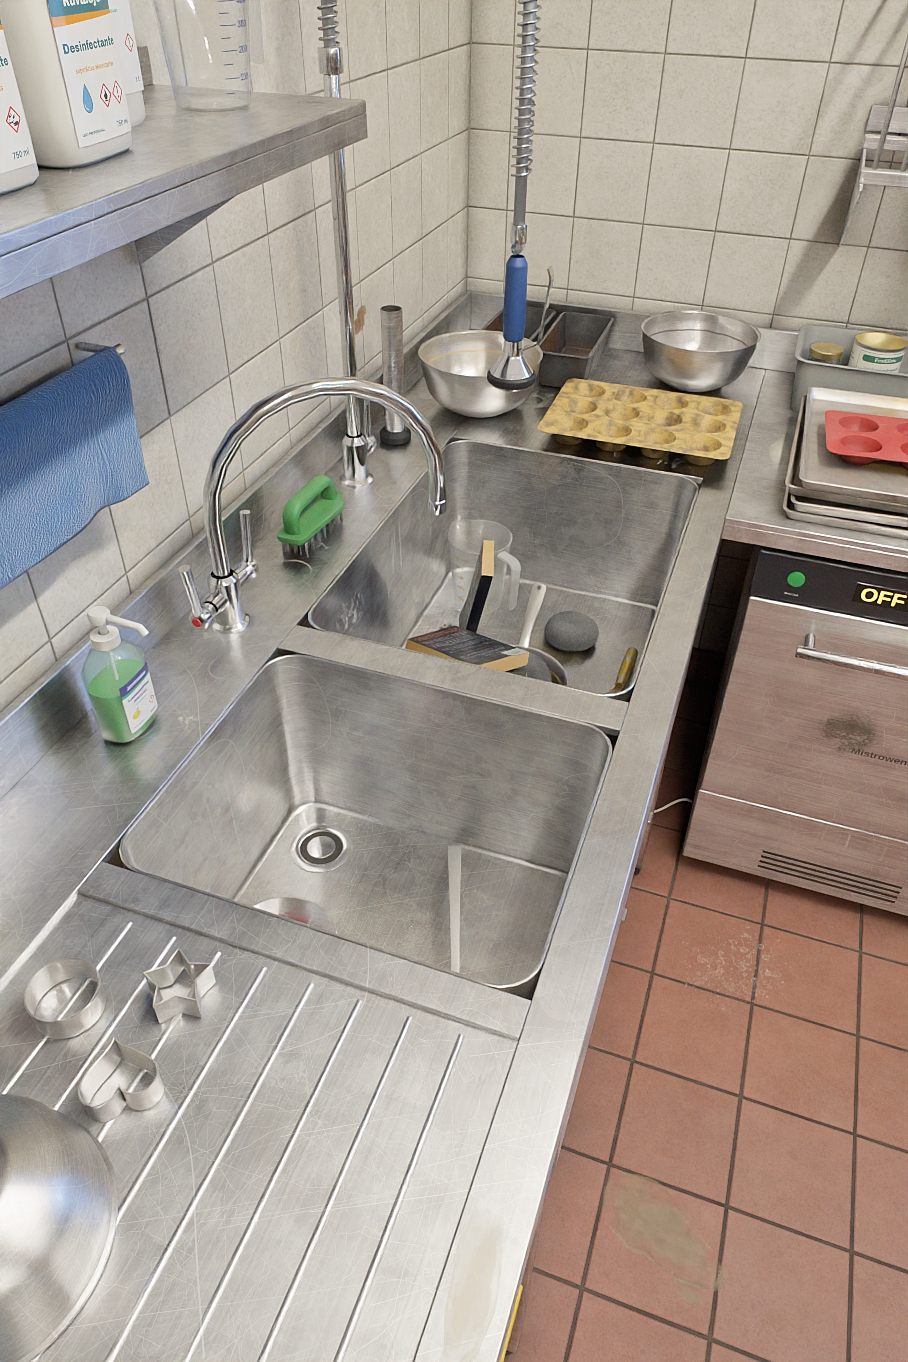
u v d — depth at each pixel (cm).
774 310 198.4
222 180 77.0
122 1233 71.5
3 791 104.8
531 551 185.4
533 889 130.5
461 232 206.8
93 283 102.9
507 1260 69.8
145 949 90.8
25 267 59.6
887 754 173.4
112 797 105.2
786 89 174.6
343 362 149.1
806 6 166.3
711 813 198.3
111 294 106.0
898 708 166.8
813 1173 161.2
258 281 134.0
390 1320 67.3
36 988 85.4
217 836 120.6
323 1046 83.3
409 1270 69.8
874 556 150.0
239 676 121.8
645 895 206.0
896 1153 164.0
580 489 174.0
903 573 152.3
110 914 93.9
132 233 68.3
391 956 89.8
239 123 86.0
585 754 118.2
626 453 172.3
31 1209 65.2
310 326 151.4
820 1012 184.7
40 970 85.3
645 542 175.8
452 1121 78.3
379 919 126.4
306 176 139.9
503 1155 75.7
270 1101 79.5
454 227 202.1
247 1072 81.4
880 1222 155.4
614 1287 147.7
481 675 122.5
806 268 191.4
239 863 128.1
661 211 194.2
